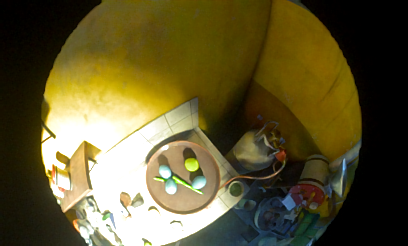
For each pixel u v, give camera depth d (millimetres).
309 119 438
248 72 647
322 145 360
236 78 617
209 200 407
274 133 434
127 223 351
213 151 672
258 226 458
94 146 269
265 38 404
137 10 80
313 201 214
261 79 671
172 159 520
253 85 776
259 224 467
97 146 284
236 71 554
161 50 234
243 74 629
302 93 417
